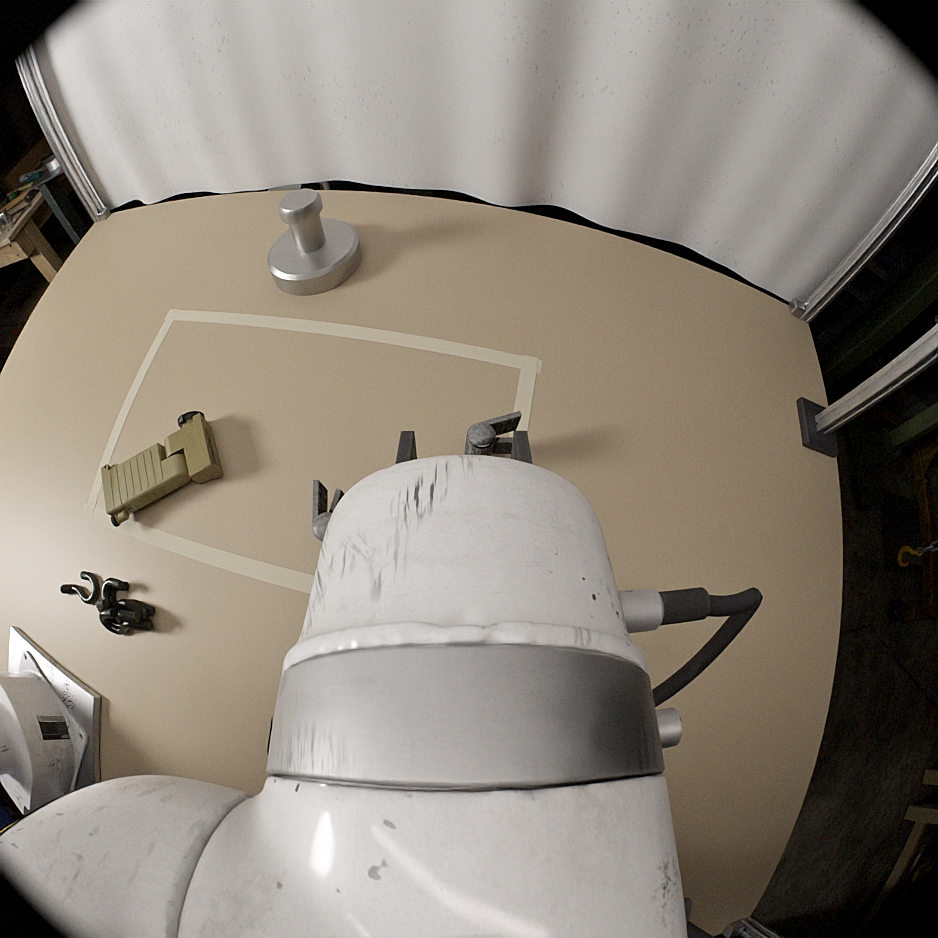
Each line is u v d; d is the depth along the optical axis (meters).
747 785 0.261
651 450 0.357
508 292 0.402
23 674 0.210
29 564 0.277
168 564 0.299
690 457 0.358
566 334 0.390
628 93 0.275
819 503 0.354
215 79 0.270
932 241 0.455
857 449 1.124
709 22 0.162
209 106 0.306
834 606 0.319
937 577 1.120
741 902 0.205
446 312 0.389
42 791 0.148
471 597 0.074
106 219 0.447
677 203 0.394
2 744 0.127
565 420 0.361
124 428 0.334
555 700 0.051
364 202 0.442
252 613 0.294
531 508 0.091
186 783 0.051
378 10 0.216
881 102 0.121
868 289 0.497
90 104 0.232
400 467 0.103
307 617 0.084
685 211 0.403
